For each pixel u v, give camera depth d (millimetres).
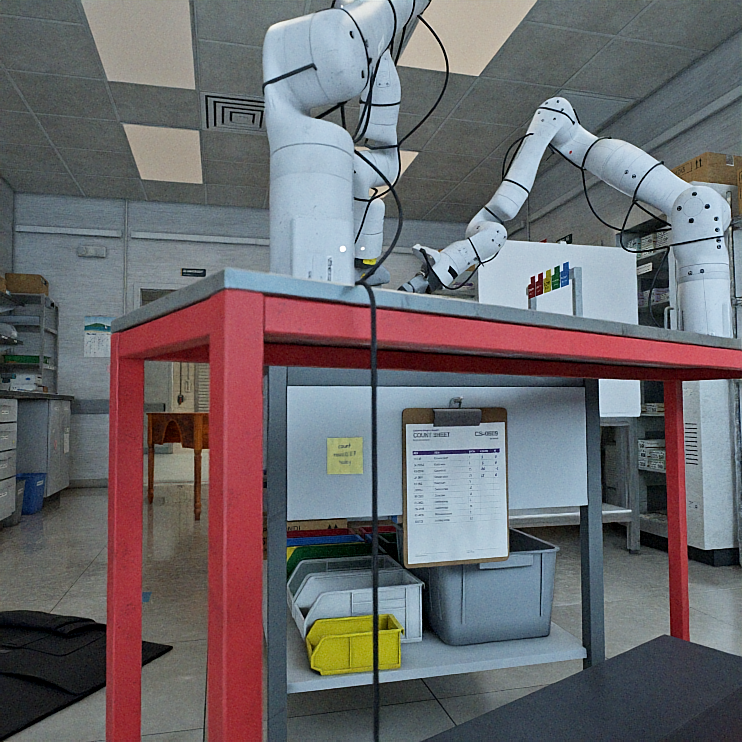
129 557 669
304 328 475
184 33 3569
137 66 3910
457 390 1258
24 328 5798
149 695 1688
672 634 1384
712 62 3778
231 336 437
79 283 6285
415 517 1216
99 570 3006
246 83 4155
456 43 3690
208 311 465
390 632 1226
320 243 628
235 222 6702
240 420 438
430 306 553
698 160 3238
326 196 633
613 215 4744
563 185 5444
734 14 3429
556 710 946
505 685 1738
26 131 4834
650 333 777
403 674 1217
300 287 473
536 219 5886
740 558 2946
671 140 4128
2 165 5504
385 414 1218
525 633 1373
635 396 3308
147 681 1775
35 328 5804
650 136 4333
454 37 3629
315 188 630
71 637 2045
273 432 1163
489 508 1255
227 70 3991
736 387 2983
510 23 3496
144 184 6015
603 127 4839
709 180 3178
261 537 444
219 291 448
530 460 1289
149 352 611
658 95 4252
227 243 6669
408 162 5495
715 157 3198
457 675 1807
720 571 2910
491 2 3312
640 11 3406
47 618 2130
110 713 658
